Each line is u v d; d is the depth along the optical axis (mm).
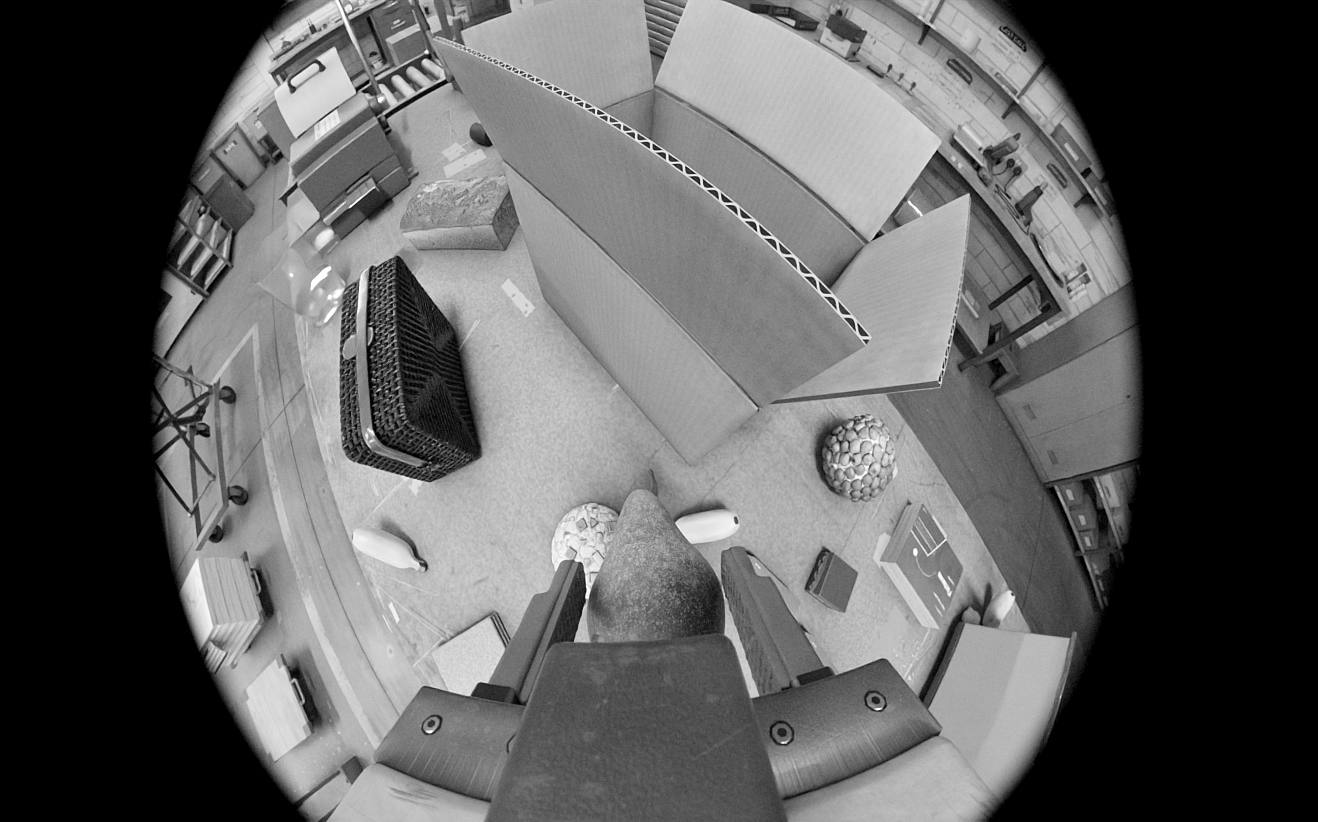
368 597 953
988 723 178
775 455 401
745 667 313
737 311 122
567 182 166
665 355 242
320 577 931
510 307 437
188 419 756
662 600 111
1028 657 183
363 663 855
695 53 264
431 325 326
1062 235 947
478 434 375
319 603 893
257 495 970
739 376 175
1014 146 777
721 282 116
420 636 287
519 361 411
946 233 143
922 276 137
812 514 379
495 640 285
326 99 353
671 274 150
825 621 334
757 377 154
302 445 1100
